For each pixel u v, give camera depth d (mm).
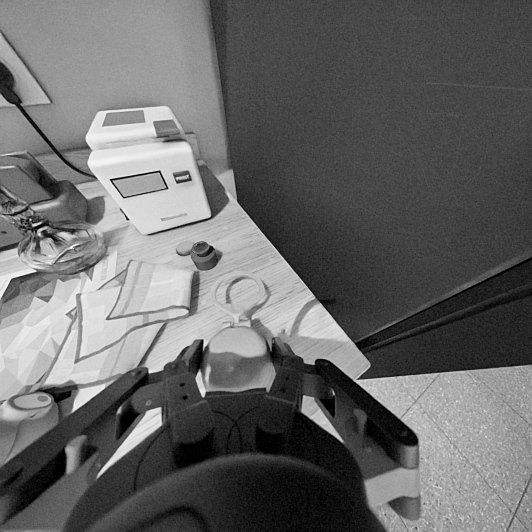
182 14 310
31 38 258
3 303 203
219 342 139
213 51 359
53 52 274
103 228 289
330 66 162
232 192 615
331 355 174
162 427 63
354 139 170
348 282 260
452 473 716
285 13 180
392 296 203
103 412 68
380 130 148
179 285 197
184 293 191
